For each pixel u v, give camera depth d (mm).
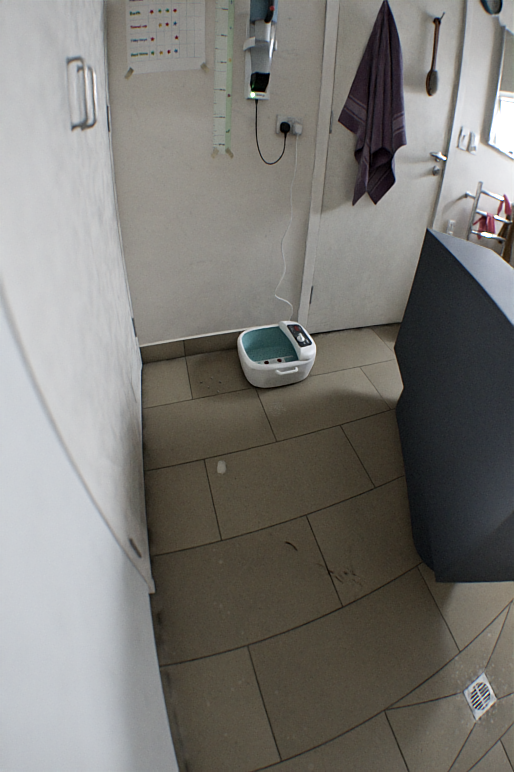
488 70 1009
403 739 464
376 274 1648
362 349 1686
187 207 1160
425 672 587
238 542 901
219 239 1283
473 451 607
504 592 709
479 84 1061
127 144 942
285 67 922
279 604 765
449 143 1253
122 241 1150
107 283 816
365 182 1194
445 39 903
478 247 978
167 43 765
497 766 328
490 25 836
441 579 619
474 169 1386
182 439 1184
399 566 833
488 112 1171
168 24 722
